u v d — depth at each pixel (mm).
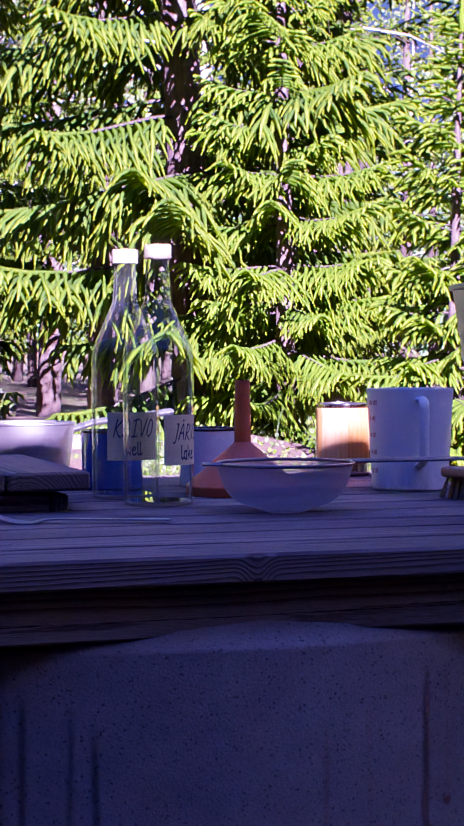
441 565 1855
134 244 11816
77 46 12683
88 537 1959
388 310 9173
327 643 1831
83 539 1939
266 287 11764
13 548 1854
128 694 1785
